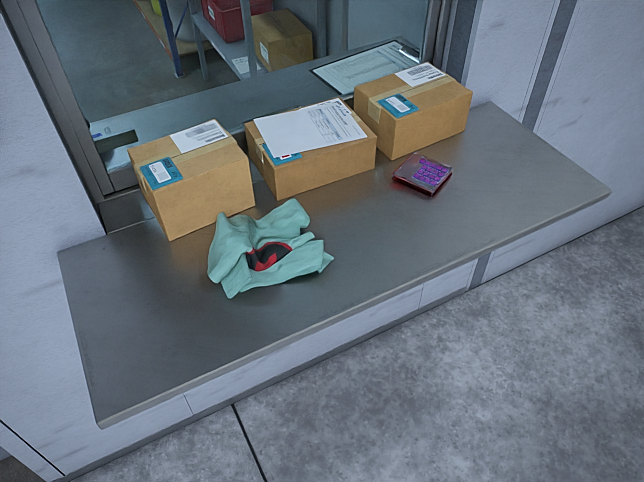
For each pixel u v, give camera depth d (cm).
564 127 160.0
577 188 110.6
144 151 101.5
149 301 92.9
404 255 99.0
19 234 95.4
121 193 112.8
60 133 90.8
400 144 115.7
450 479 158.8
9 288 102.3
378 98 115.9
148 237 103.6
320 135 109.6
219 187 100.6
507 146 120.9
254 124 113.6
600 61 145.8
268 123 112.4
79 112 97.4
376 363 186.3
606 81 154.0
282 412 174.6
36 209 93.7
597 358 185.5
